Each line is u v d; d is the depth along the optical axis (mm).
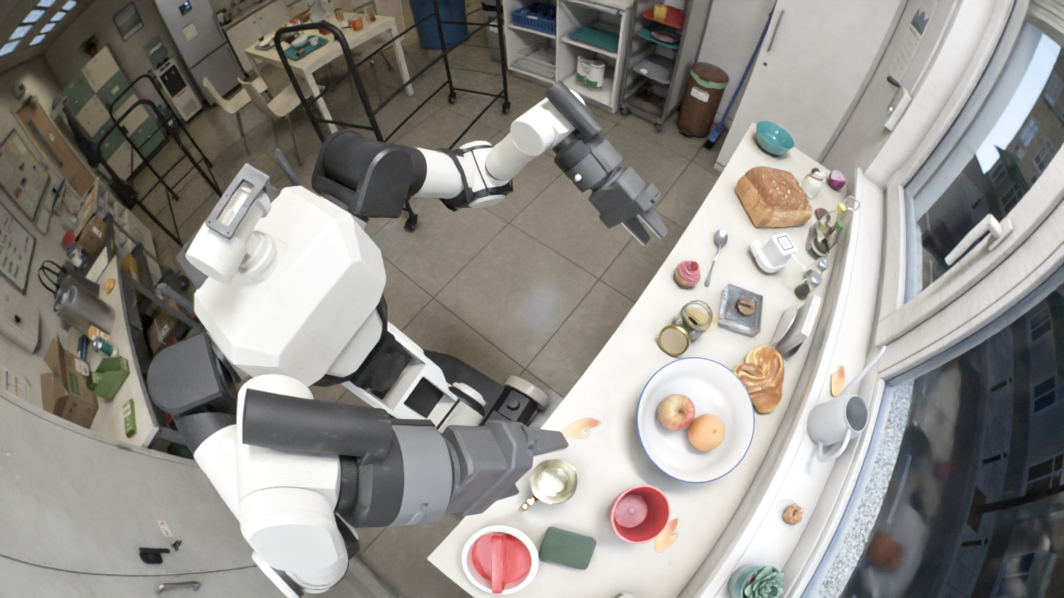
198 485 787
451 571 591
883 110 859
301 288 420
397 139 2515
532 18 2267
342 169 507
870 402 532
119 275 985
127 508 425
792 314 749
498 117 2577
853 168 1045
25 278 581
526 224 2093
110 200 1676
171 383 321
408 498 231
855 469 462
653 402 722
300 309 419
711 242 928
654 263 1955
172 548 476
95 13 1140
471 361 1731
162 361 324
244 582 611
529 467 307
